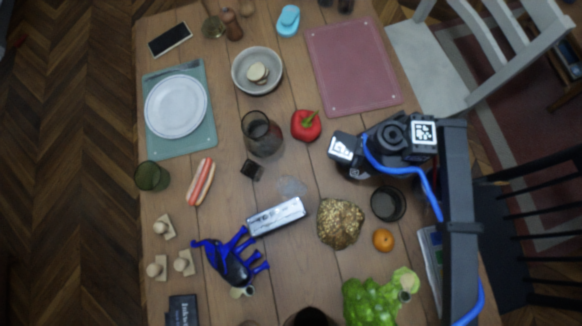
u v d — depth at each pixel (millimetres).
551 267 1053
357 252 697
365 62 905
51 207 1693
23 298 1478
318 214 737
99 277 1465
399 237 690
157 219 835
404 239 685
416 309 612
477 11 1665
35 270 1540
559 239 1088
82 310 1402
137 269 1450
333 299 662
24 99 2102
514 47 801
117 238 1540
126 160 1730
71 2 2450
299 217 689
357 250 699
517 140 1322
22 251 1604
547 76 1409
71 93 2032
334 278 682
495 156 1318
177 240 798
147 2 2253
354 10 998
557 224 1117
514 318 1010
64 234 1605
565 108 1318
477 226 348
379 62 895
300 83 927
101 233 1568
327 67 925
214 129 915
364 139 542
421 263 653
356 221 708
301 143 846
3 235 1671
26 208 1723
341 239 694
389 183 750
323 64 932
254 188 819
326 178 791
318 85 906
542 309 990
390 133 454
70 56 2184
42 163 1838
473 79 1501
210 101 959
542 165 706
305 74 936
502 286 780
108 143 1803
